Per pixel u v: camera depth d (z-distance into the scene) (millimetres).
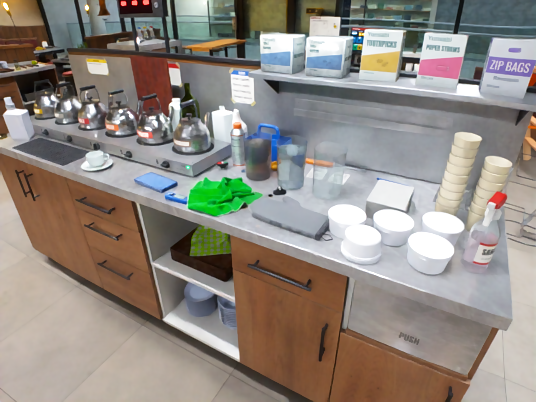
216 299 1781
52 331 1805
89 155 1522
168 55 1763
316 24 3817
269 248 1086
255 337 1396
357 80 1215
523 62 971
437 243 931
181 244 1572
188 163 1409
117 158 1613
